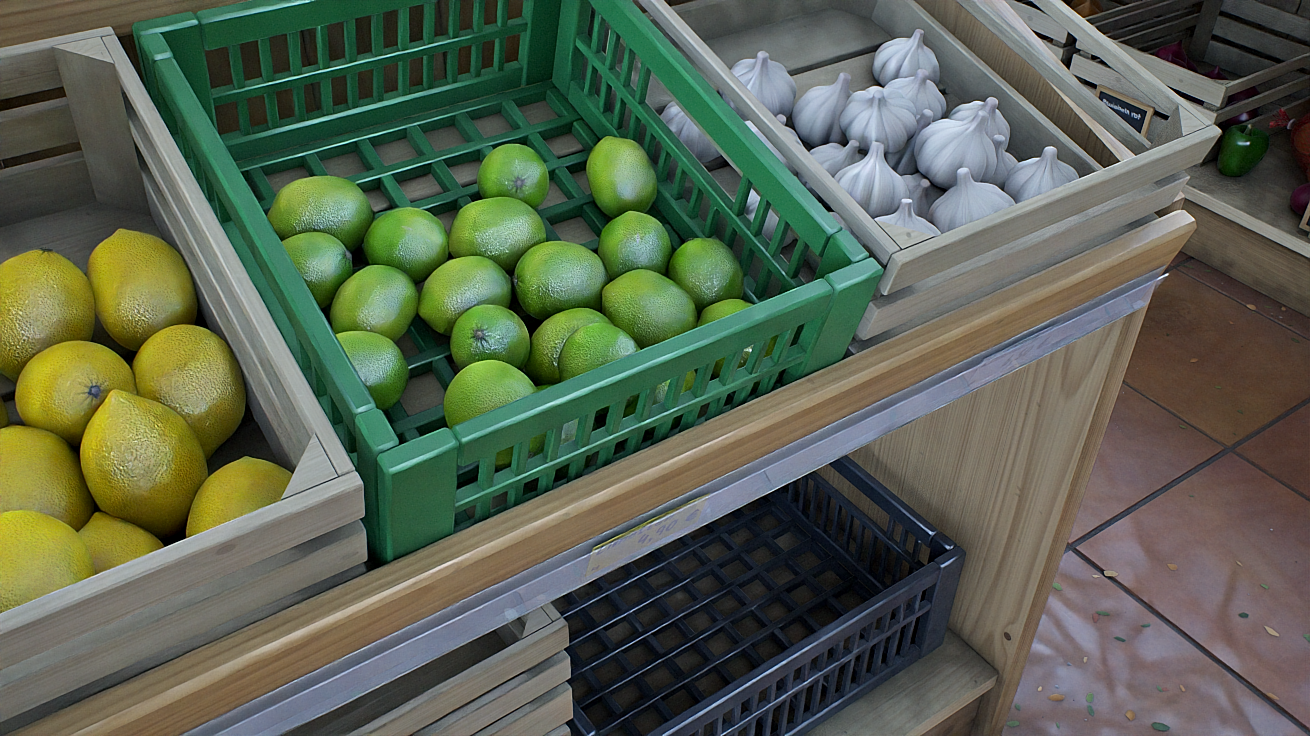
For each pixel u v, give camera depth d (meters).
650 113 0.725
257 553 0.459
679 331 0.642
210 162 0.565
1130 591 1.379
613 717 1.076
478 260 0.642
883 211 0.726
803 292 0.573
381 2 0.684
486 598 0.569
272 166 0.722
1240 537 1.449
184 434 0.531
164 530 0.533
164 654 0.486
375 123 0.752
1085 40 0.774
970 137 0.746
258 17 0.645
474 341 0.597
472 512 0.601
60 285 0.572
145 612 0.456
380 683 0.562
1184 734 1.221
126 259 0.594
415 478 0.484
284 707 0.532
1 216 0.653
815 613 1.192
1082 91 0.792
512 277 0.693
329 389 0.510
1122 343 0.875
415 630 0.550
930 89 0.831
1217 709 1.246
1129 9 2.162
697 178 0.697
